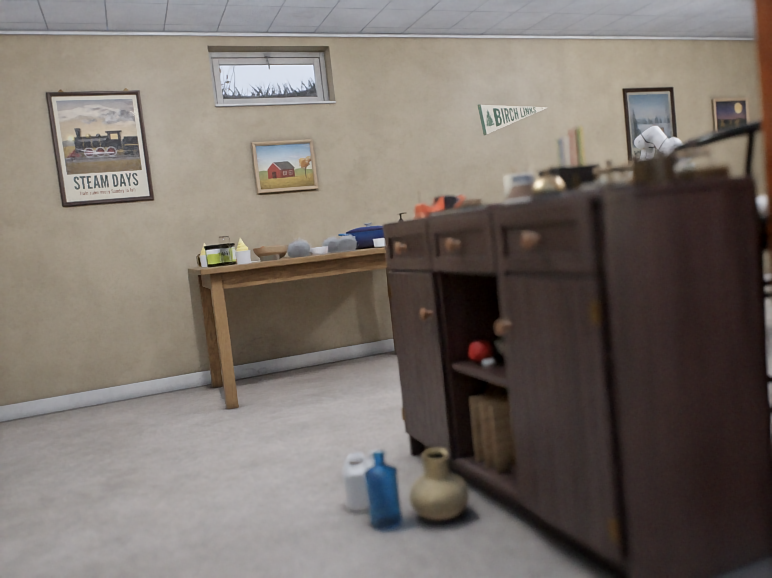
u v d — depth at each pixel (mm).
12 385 3760
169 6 3606
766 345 1457
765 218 1584
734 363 1423
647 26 5065
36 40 3753
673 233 1349
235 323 4214
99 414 3653
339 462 2426
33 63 3751
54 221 3814
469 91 4784
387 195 4572
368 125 4506
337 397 3436
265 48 4290
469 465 1981
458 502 1804
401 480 2181
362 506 1970
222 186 4158
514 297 1586
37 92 3762
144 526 2036
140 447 2911
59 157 3805
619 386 1309
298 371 4261
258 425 3059
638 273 1318
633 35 5283
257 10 3813
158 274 4033
